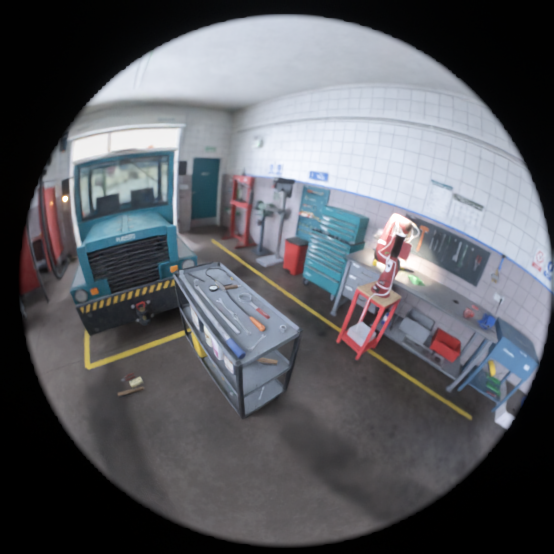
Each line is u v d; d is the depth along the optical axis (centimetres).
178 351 179.0
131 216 182.6
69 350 125.5
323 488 86.3
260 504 72.5
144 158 186.3
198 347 156.8
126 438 86.4
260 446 114.5
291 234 386.2
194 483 76.7
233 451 107.1
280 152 346.1
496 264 144.3
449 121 130.5
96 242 114.8
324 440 123.0
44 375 80.0
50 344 114.6
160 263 169.8
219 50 120.0
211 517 55.4
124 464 66.3
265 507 70.7
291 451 113.4
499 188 116.8
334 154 269.1
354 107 213.5
